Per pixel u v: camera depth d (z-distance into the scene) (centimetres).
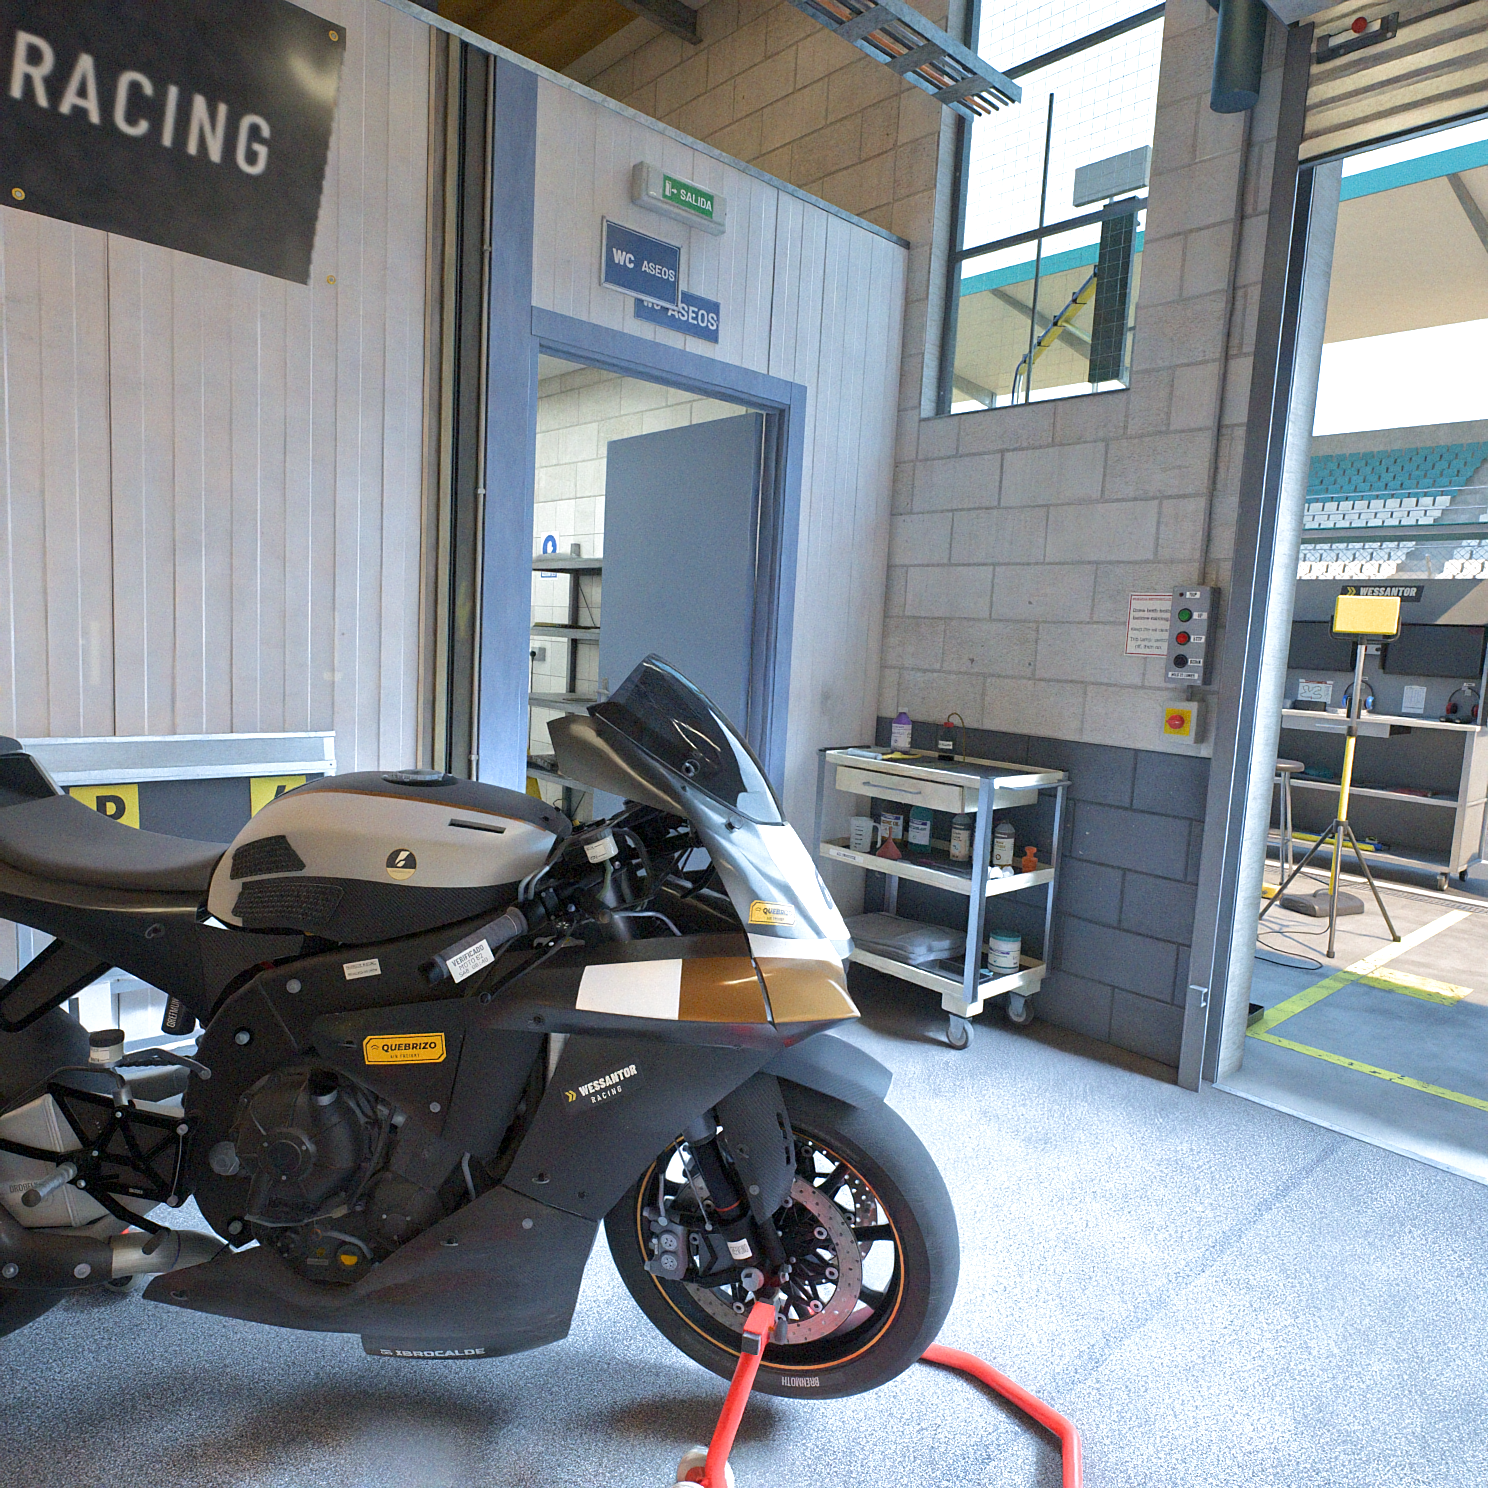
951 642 380.5
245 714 247.7
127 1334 180.3
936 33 318.2
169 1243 152.2
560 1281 145.2
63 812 166.1
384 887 141.7
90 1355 174.8
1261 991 402.7
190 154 225.5
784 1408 171.4
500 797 157.2
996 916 369.9
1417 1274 219.4
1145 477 323.0
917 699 393.2
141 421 225.9
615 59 520.4
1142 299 321.7
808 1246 157.2
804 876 153.3
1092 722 339.3
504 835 147.4
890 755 372.7
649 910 159.7
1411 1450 169.7
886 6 302.2
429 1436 161.5
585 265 296.2
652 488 409.6
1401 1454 168.7
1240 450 301.3
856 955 353.3
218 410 236.2
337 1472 153.8
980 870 313.8
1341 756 694.9
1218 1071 313.0
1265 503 295.7
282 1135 143.7
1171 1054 323.1
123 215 218.3
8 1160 150.0
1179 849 318.9
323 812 146.2
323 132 243.5
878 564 398.3
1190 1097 301.7
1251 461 287.5
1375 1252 226.8
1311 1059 336.0
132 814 229.6
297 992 145.0
